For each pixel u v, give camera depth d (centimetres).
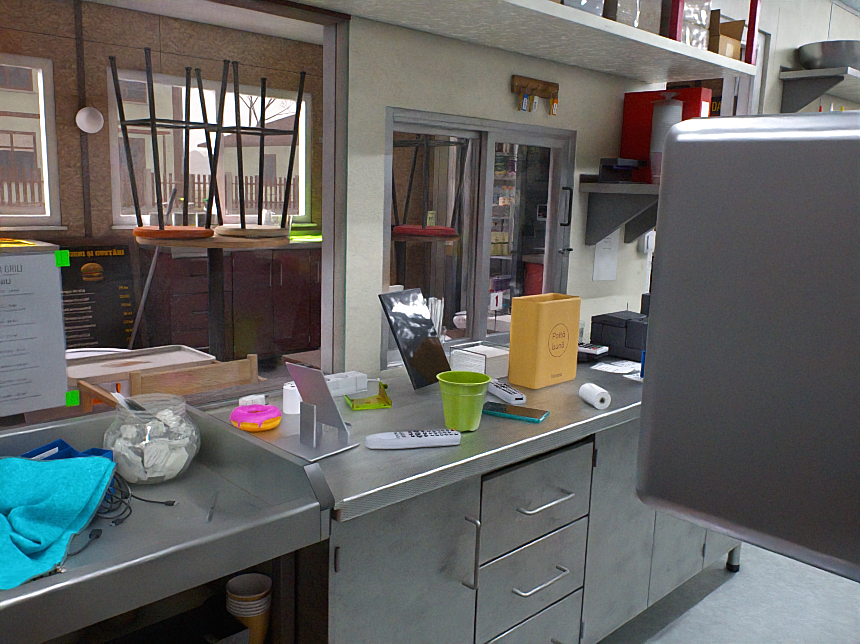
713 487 10.8
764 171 9.9
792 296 9.8
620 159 246.9
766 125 9.9
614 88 263.5
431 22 187.5
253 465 134.8
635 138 265.2
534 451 159.5
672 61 231.0
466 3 167.1
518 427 165.1
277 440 151.7
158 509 128.8
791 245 9.7
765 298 10.0
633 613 207.6
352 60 185.0
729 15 312.8
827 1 380.9
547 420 170.9
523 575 167.9
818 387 9.7
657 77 263.5
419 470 138.2
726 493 10.7
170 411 145.8
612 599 198.1
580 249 263.7
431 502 143.0
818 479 9.8
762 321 10.1
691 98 249.5
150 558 101.7
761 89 347.8
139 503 130.9
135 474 136.5
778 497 10.2
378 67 190.8
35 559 109.9
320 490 122.2
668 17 222.8
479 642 160.2
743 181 10.1
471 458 145.7
